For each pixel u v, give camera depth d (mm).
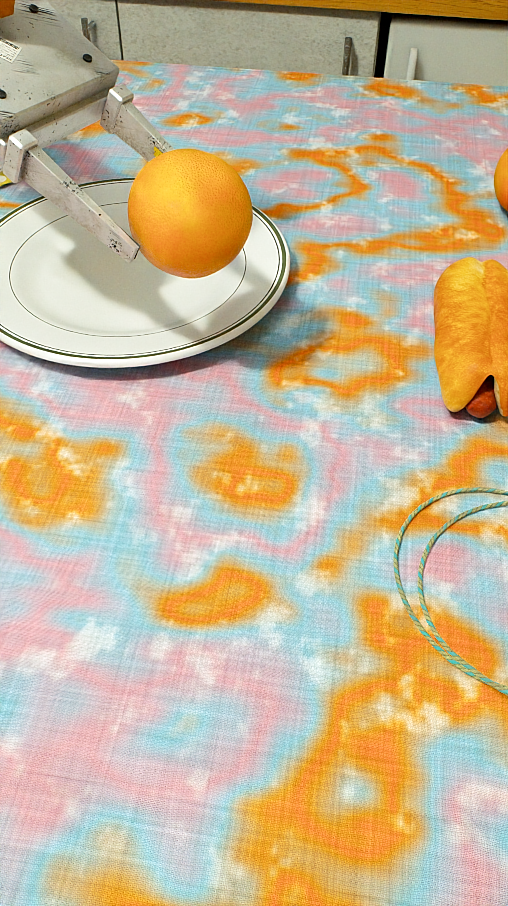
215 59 1369
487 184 772
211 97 905
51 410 551
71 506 493
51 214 694
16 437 533
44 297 625
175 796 373
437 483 507
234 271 645
